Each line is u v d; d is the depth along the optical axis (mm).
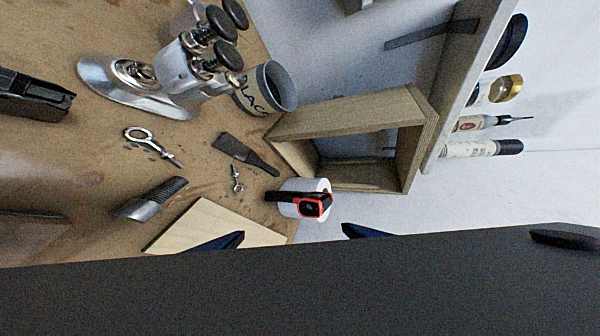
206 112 229
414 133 273
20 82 78
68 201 122
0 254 87
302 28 338
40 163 113
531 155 460
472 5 220
